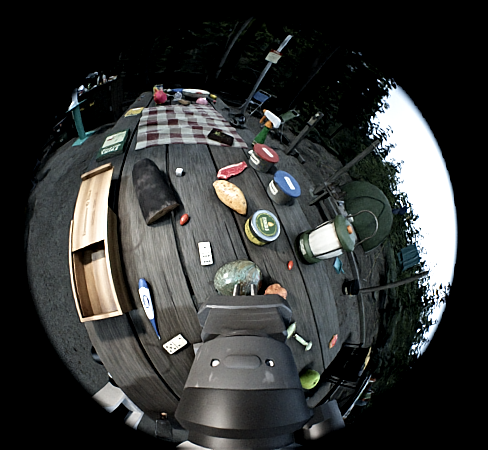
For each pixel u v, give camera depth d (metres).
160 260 0.225
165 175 0.292
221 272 0.250
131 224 0.220
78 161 0.589
